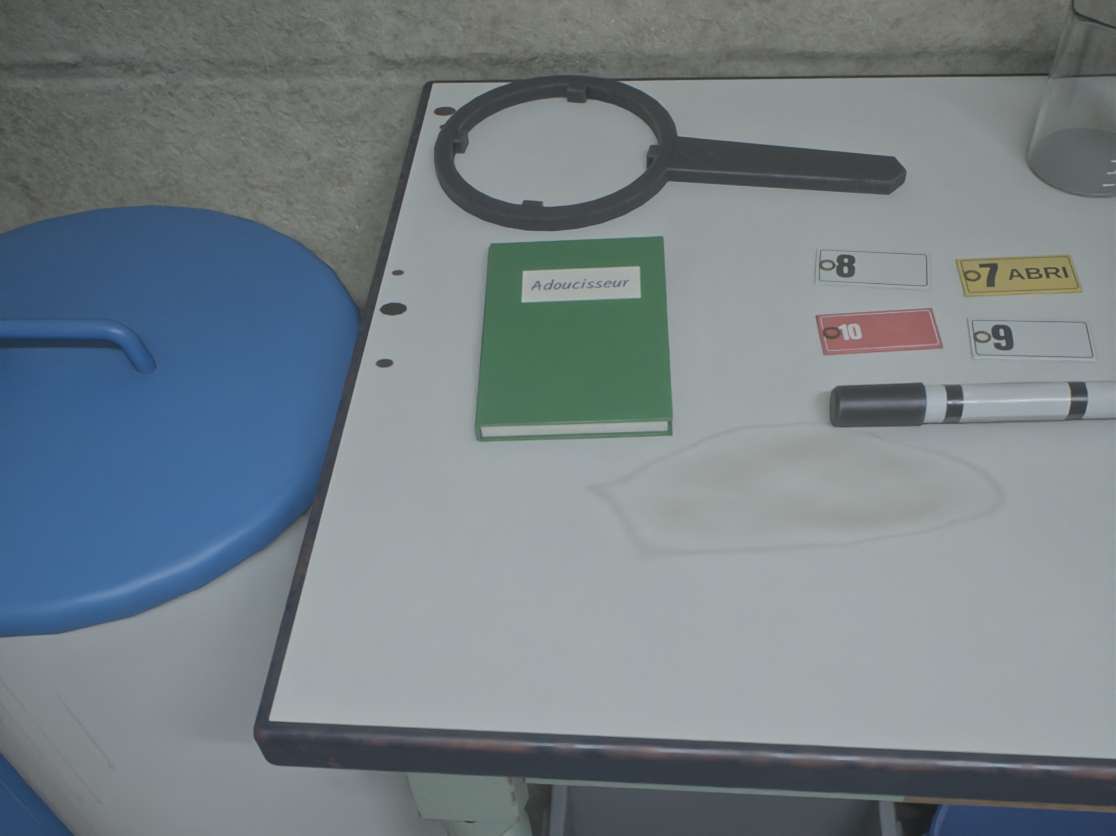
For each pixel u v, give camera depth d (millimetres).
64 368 718
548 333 622
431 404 615
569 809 1201
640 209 695
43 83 825
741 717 498
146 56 802
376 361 636
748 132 731
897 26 740
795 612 526
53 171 883
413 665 523
